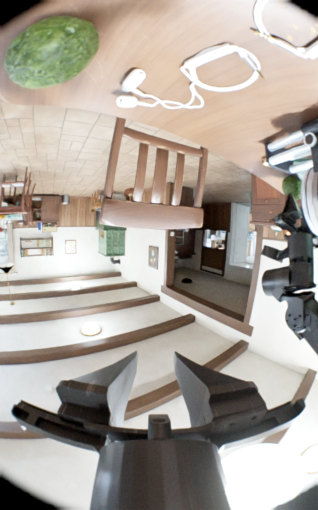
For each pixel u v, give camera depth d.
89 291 4.080
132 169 2.663
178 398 1.400
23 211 2.036
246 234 6.089
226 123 0.197
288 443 0.584
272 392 1.292
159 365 1.923
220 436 0.057
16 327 2.113
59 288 4.151
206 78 0.114
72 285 4.293
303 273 0.263
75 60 0.051
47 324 2.461
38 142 1.340
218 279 5.807
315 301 0.269
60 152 1.722
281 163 0.227
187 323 2.950
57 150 1.651
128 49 0.077
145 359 2.024
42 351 1.648
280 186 0.460
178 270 6.893
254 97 0.128
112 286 4.426
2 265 2.725
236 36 0.053
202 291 4.660
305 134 0.133
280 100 0.117
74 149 1.707
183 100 0.157
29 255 4.419
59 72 0.054
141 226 0.608
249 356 2.006
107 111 0.176
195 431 0.053
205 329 2.800
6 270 2.629
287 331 1.706
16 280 3.871
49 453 0.490
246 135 0.219
